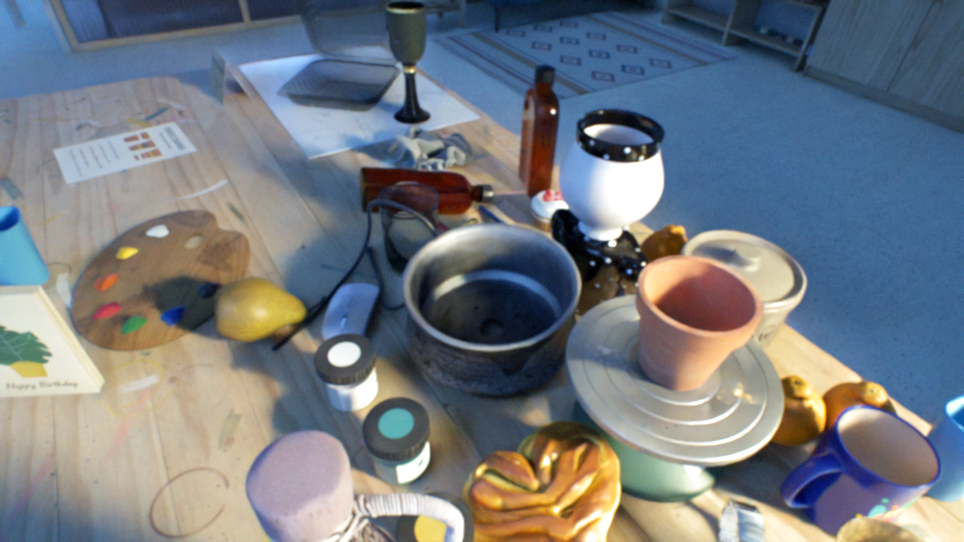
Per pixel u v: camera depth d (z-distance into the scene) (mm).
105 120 1114
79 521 498
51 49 3511
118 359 642
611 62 3670
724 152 2734
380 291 739
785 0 3541
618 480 506
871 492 460
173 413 588
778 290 612
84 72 3239
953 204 2426
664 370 478
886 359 1701
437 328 672
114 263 768
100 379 607
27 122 1095
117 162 985
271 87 1266
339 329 665
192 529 496
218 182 948
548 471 491
